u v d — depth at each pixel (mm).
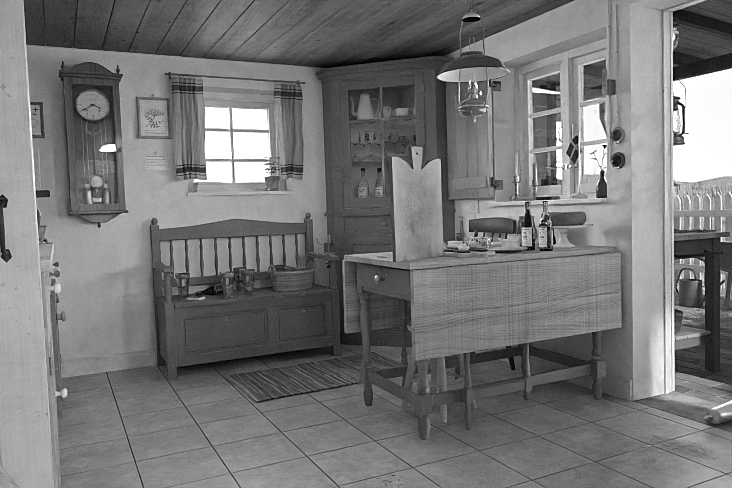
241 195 4179
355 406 2995
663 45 2930
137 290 3900
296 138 4283
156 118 3905
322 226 4452
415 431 2636
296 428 2720
